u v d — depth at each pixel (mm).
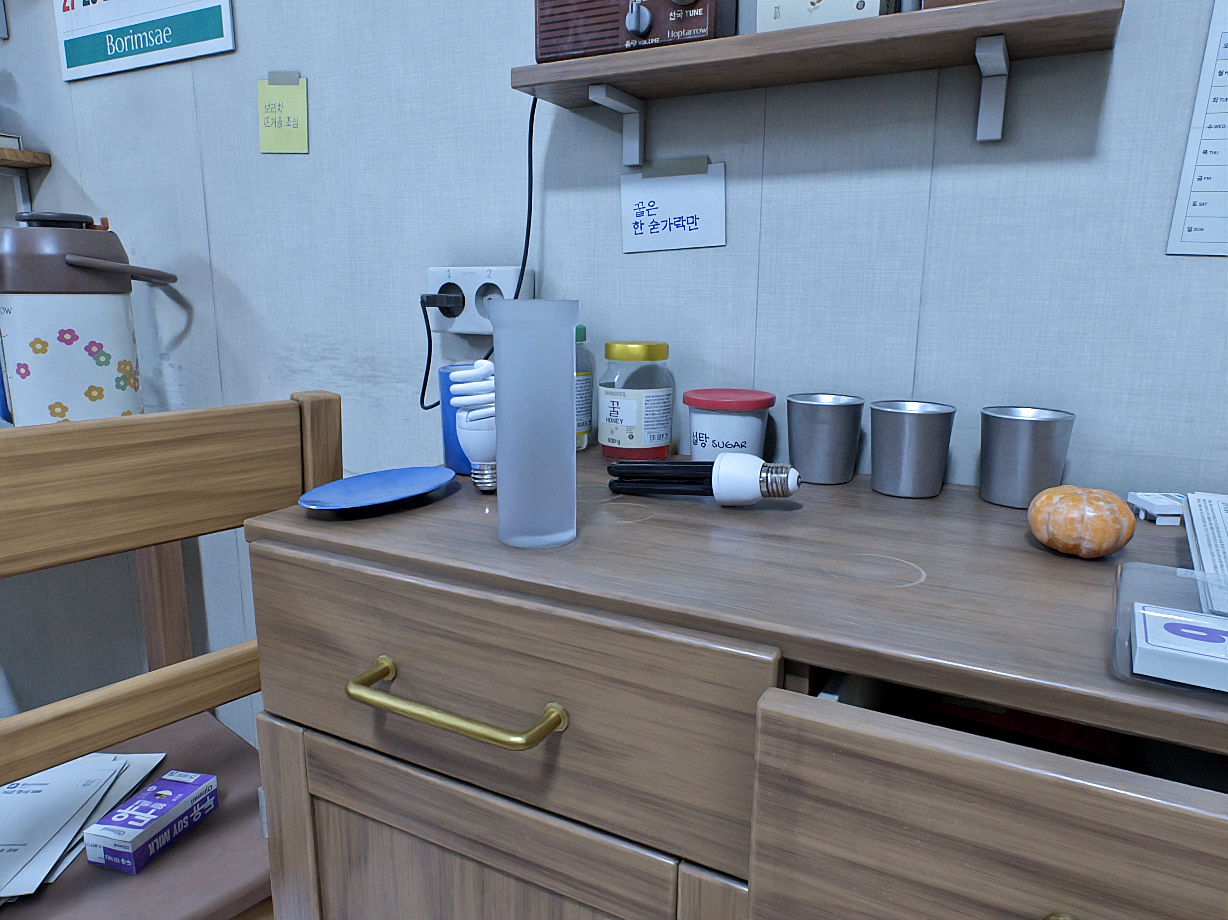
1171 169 609
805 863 357
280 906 627
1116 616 420
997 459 629
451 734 507
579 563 495
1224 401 620
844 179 718
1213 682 335
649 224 809
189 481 625
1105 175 629
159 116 1117
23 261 982
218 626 1263
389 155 946
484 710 491
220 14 1022
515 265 893
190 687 660
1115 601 441
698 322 806
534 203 868
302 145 1003
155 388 1230
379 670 512
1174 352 629
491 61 862
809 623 408
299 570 546
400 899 568
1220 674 333
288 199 1033
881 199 707
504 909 522
